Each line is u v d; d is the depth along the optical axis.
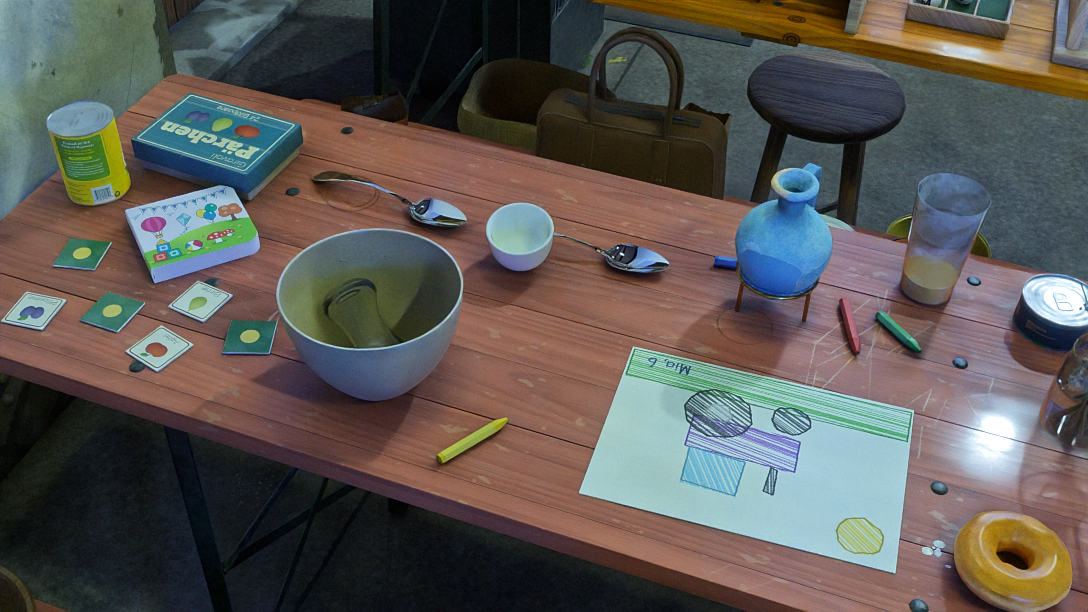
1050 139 2.987
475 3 2.628
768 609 1.073
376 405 1.225
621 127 1.771
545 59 2.808
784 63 2.357
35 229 1.420
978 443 1.205
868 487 1.159
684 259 1.408
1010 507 1.146
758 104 2.257
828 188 2.812
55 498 2.088
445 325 1.149
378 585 1.973
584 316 1.331
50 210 1.448
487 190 1.497
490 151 1.559
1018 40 1.807
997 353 1.303
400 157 1.545
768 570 1.087
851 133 2.190
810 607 1.058
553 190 1.500
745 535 1.114
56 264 1.371
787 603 1.061
